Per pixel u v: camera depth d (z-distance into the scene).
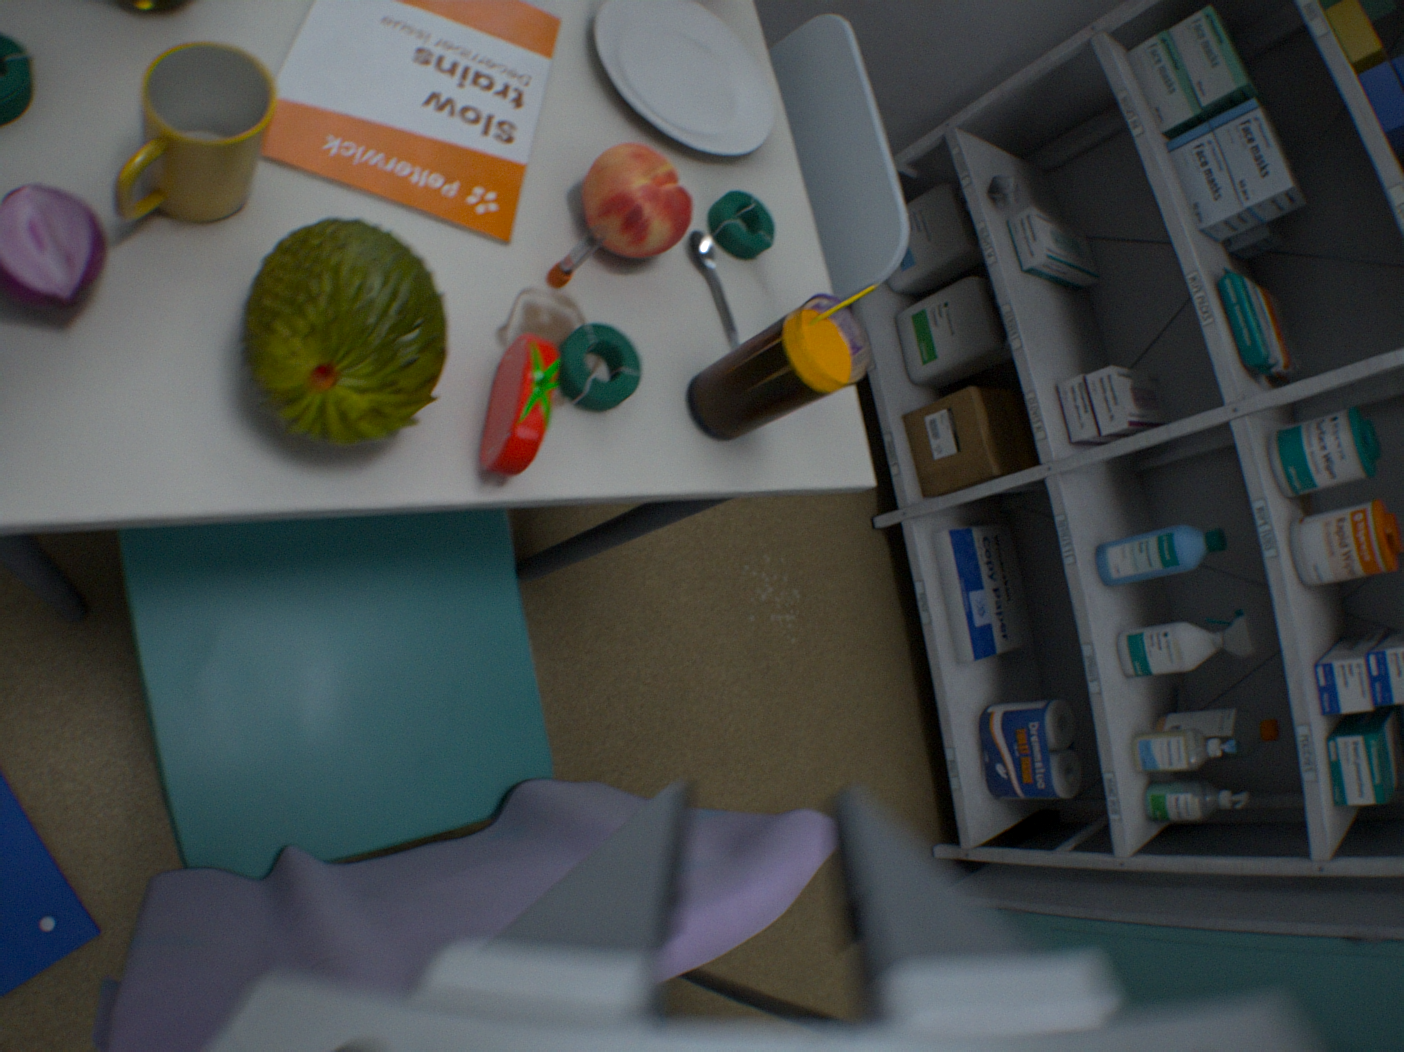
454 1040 0.071
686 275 0.701
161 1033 0.323
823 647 1.694
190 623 0.653
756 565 1.638
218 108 0.451
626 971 0.091
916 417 1.797
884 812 1.692
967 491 1.642
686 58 0.767
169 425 0.433
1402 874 0.959
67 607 0.816
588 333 0.596
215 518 0.447
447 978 0.088
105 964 0.843
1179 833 1.579
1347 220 1.287
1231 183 1.203
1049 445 1.479
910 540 1.775
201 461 0.441
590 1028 0.074
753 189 0.781
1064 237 1.610
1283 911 1.074
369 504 0.499
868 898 0.111
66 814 0.866
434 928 0.495
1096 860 1.411
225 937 0.467
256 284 0.416
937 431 1.754
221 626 0.669
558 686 1.333
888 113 1.637
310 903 0.508
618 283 0.655
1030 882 1.544
